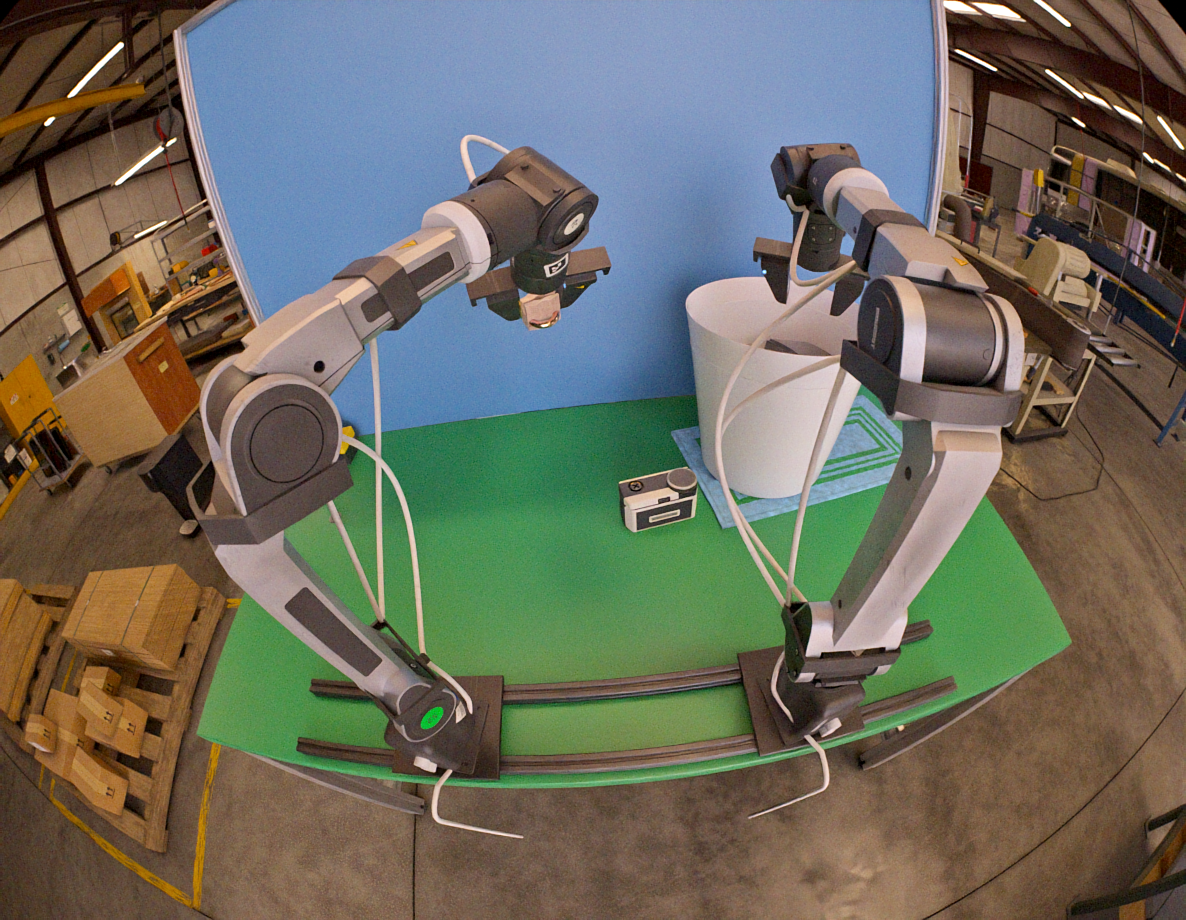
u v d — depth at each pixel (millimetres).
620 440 840
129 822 698
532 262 358
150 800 803
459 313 777
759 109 531
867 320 222
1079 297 1319
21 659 962
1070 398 1639
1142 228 2799
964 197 3396
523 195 261
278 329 186
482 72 485
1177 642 706
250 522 177
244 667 541
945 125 473
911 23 352
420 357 834
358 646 286
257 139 486
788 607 379
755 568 606
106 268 5227
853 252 260
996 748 868
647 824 974
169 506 2193
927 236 210
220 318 5908
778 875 806
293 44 380
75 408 2120
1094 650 935
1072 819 551
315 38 384
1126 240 3343
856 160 298
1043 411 1950
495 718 464
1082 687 864
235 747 453
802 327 691
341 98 475
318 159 542
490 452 854
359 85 466
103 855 590
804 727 385
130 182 5266
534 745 461
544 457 826
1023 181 5571
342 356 208
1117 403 1985
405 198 619
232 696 502
